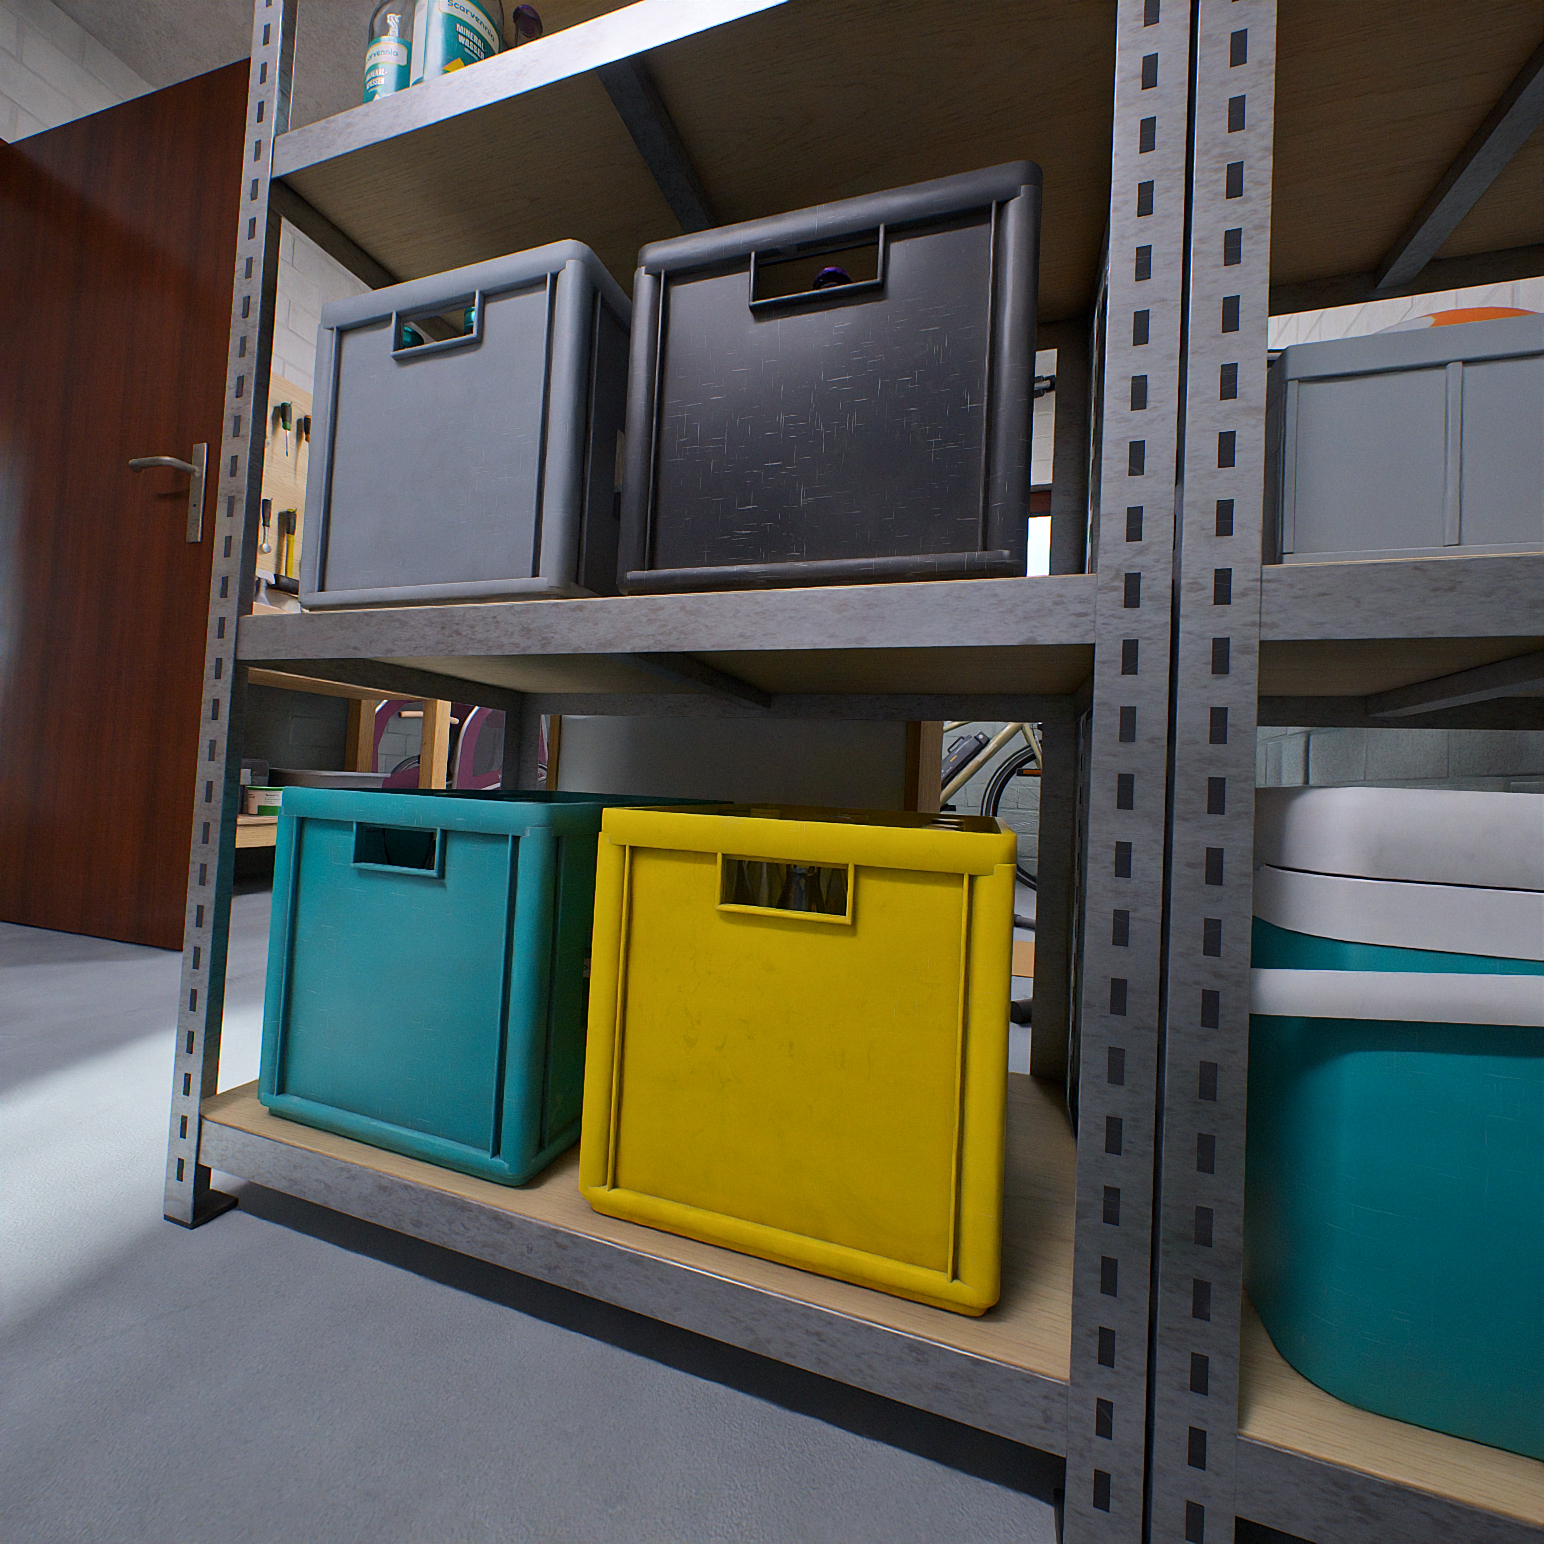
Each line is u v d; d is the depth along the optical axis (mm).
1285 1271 391
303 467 2578
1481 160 564
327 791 591
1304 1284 380
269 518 2425
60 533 1601
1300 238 674
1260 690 691
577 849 569
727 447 492
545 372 540
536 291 554
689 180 624
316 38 1941
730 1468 412
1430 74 520
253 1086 659
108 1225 596
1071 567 794
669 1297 449
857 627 429
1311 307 727
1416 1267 354
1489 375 362
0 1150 699
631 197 666
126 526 1535
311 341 2608
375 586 598
